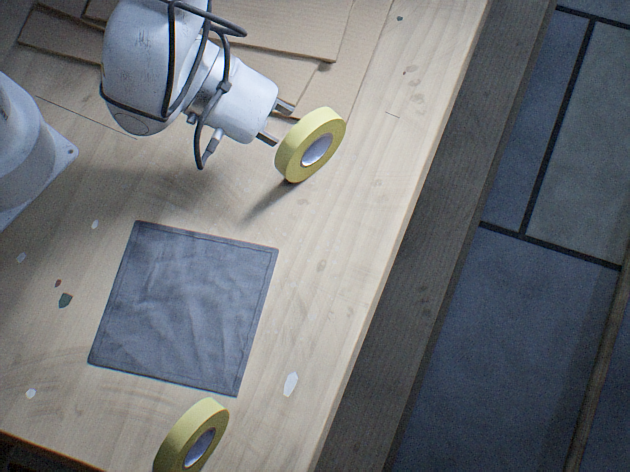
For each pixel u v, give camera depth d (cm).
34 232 150.7
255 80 147.2
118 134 156.6
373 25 161.4
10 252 149.6
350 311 143.5
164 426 138.3
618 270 235.1
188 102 144.3
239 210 150.5
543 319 231.1
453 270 212.8
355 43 160.2
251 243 148.2
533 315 231.6
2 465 200.6
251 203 150.9
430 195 219.7
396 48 160.3
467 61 160.8
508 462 218.9
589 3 264.2
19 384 141.6
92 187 153.2
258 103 146.0
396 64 159.2
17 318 145.4
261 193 151.4
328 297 144.5
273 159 153.6
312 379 139.9
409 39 160.9
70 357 142.8
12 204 151.0
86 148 155.8
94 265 148.1
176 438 129.1
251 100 145.8
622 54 257.6
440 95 156.6
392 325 208.6
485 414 223.2
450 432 222.0
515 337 229.8
